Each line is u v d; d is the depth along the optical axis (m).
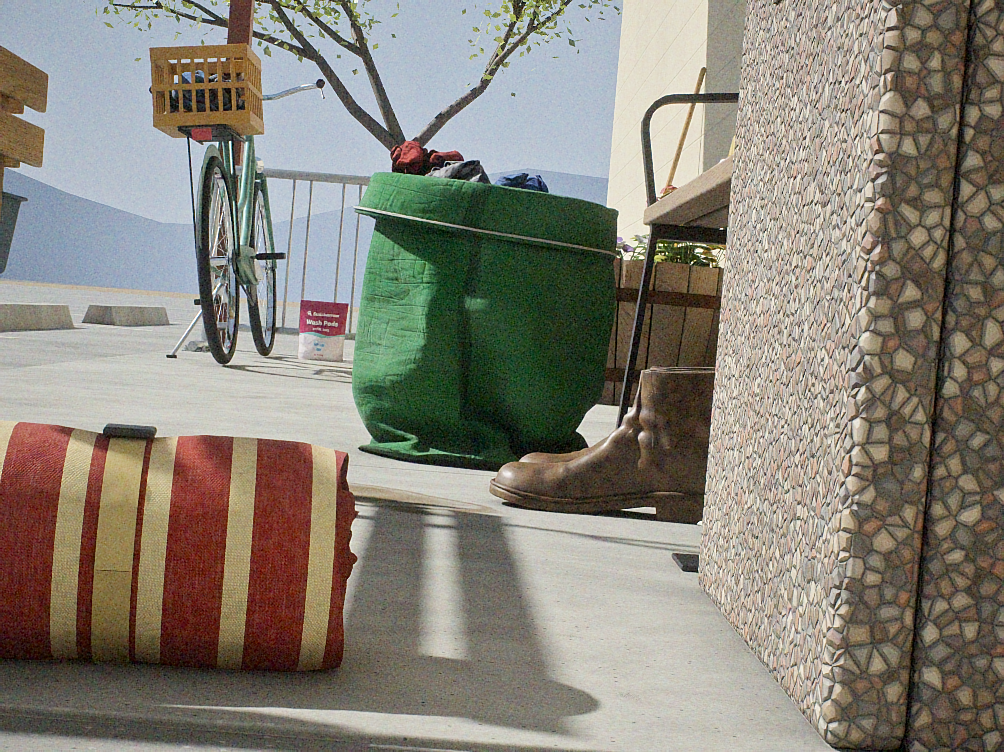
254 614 1.030
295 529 1.034
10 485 1.015
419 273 2.582
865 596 0.980
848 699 0.983
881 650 0.982
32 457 1.032
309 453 1.084
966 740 0.984
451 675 1.108
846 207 1.035
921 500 0.981
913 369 0.976
